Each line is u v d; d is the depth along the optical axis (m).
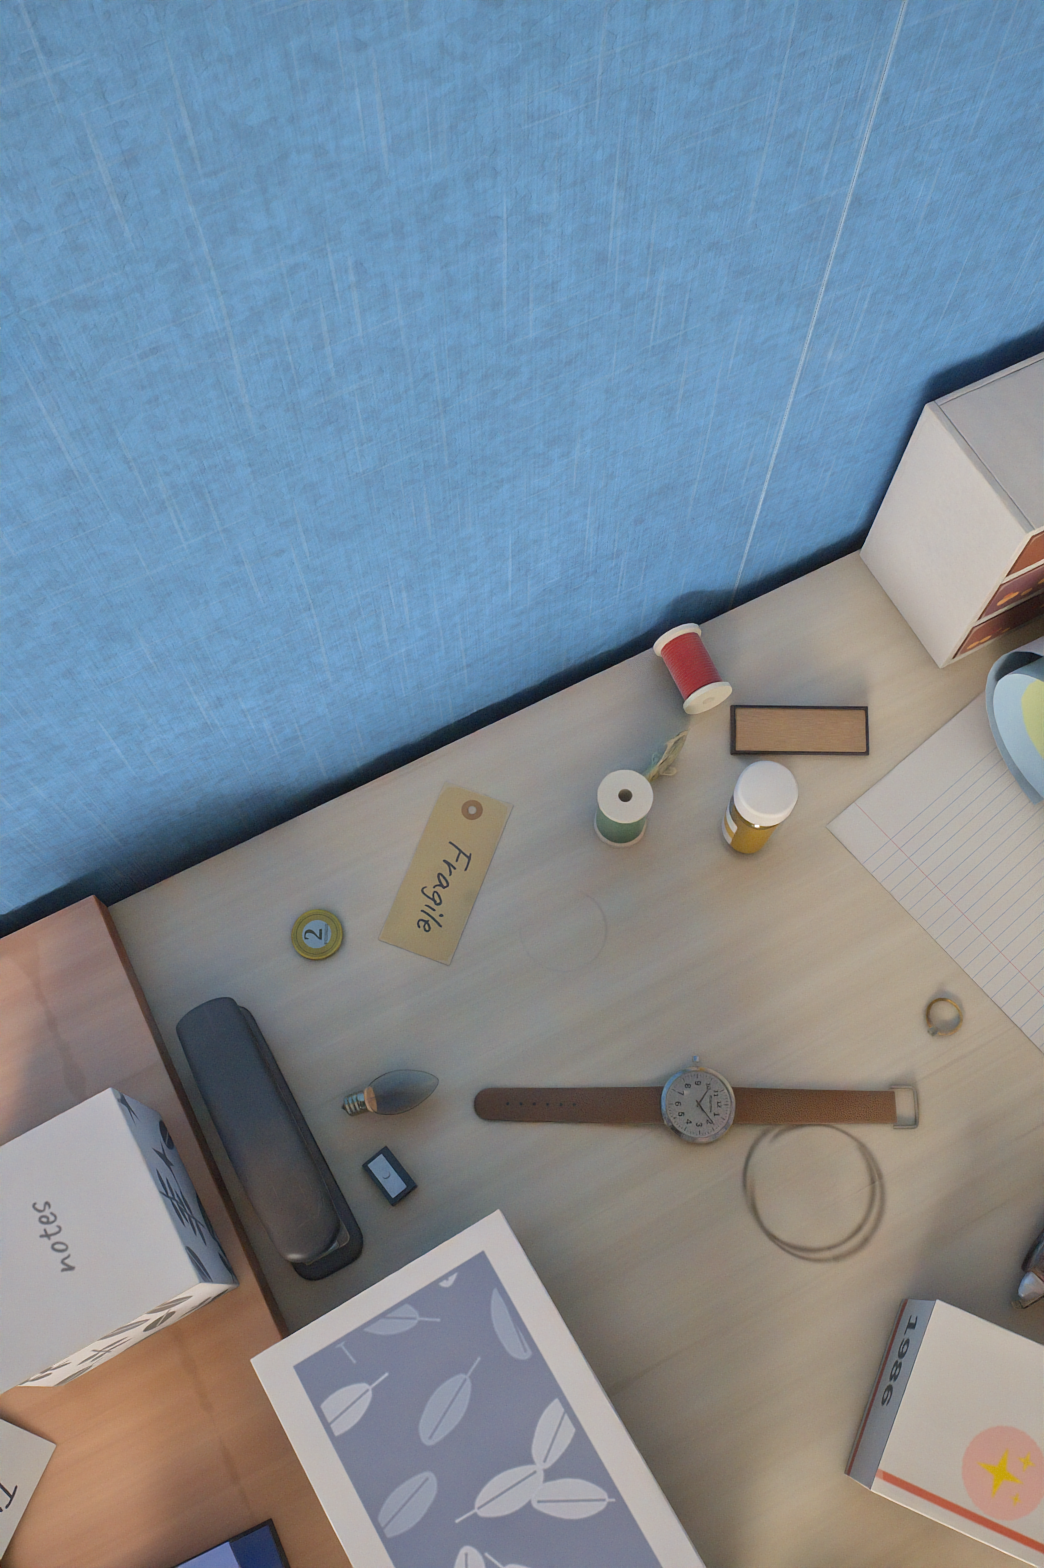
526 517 0.621
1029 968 0.718
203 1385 0.616
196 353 0.427
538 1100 0.689
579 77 0.404
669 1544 0.503
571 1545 0.503
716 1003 0.711
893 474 0.784
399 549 0.591
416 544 0.594
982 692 0.782
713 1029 0.706
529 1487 0.511
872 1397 0.630
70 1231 0.560
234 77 0.346
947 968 0.719
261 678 0.629
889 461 0.765
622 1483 0.511
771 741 0.762
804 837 0.747
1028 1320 0.650
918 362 0.676
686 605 0.803
